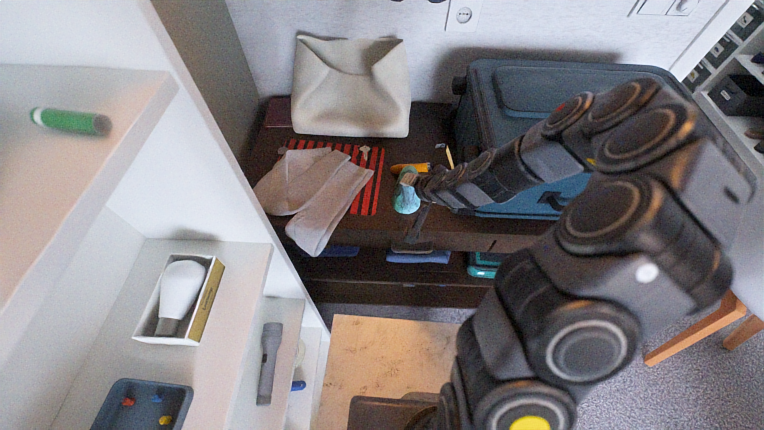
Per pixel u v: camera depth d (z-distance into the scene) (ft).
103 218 1.488
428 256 3.475
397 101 2.723
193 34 2.208
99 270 1.478
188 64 2.166
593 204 0.541
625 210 0.485
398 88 2.729
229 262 1.698
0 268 0.557
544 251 0.598
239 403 2.177
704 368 4.190
